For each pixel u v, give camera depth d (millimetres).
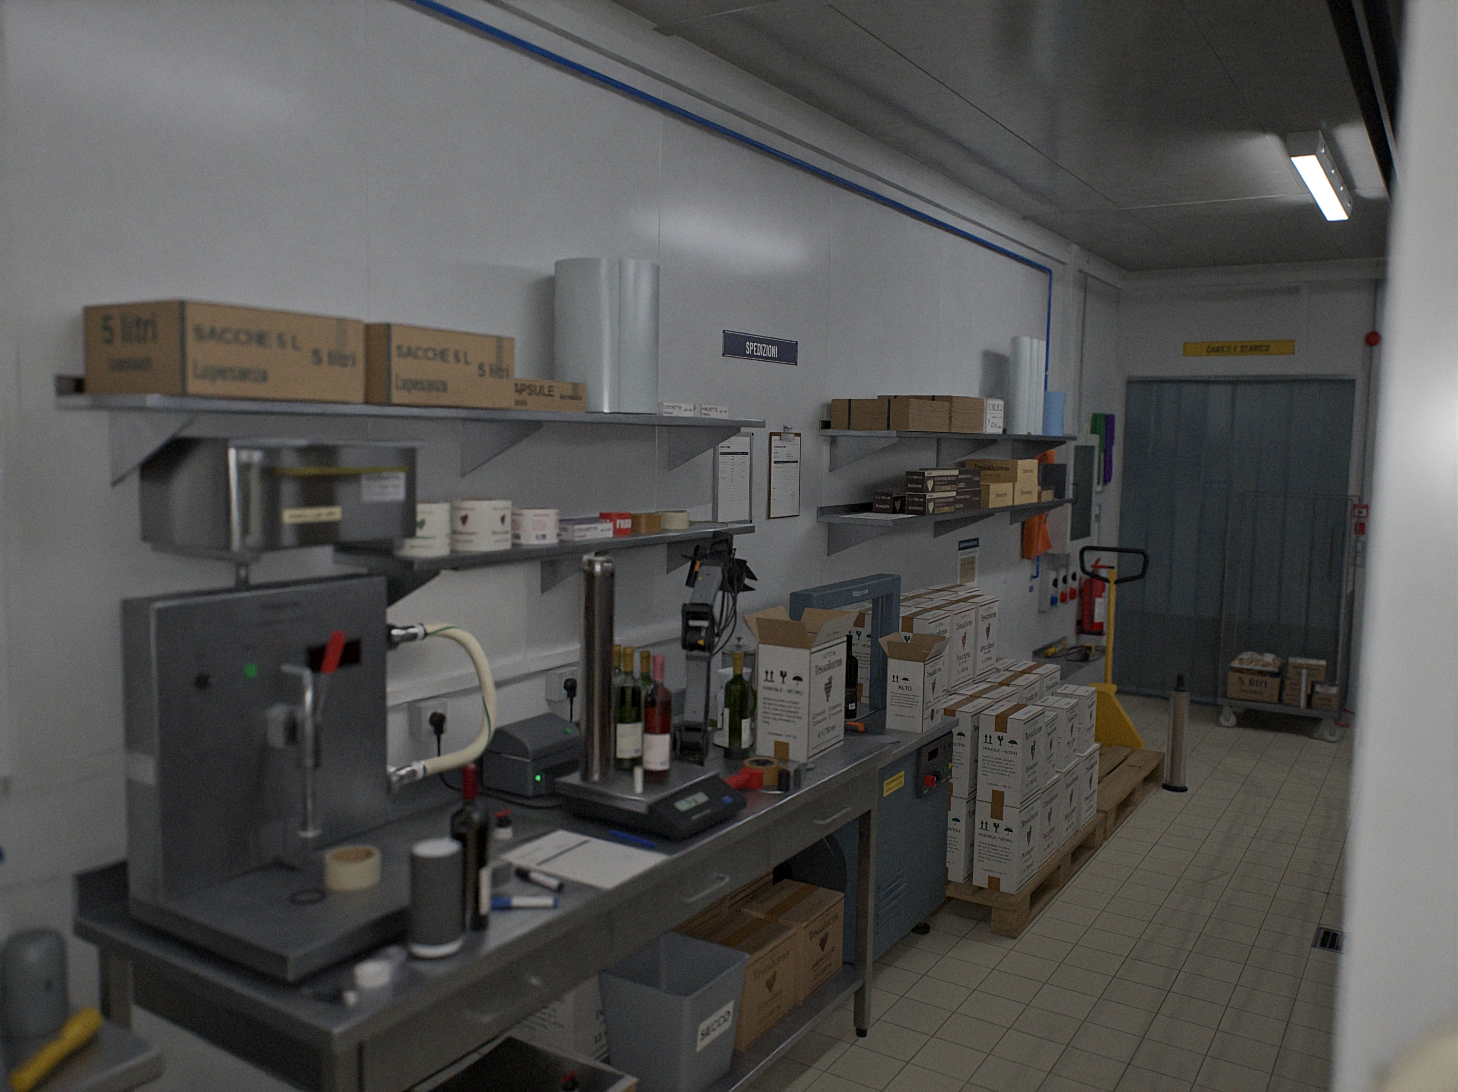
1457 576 947
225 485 2053
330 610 2326
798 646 3224
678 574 3779
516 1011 2121
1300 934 4305
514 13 2975
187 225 2270
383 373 2292
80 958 2185
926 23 3323
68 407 2053
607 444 3423
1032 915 4376
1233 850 5182
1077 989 3838
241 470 2058
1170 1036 3546
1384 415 968
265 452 2097
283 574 2507
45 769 2086
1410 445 959
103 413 2154
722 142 3831
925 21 3307
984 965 4000
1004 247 6155
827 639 3289
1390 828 985
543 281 3143
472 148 2892
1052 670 5134
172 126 2231
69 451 2106
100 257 2131
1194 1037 3543
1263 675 7370
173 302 1932
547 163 3126
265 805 2227
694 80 3606
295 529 2162
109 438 2164
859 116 4301
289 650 2250
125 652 2060
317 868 2237
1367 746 990
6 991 1746
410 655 2828
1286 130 4376
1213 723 7532
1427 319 946
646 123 3480
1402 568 967
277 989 1877
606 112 3320
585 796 2704
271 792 2237
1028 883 4371
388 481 2340
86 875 2143
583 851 2515
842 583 4012
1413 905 980
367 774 2434
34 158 2023
